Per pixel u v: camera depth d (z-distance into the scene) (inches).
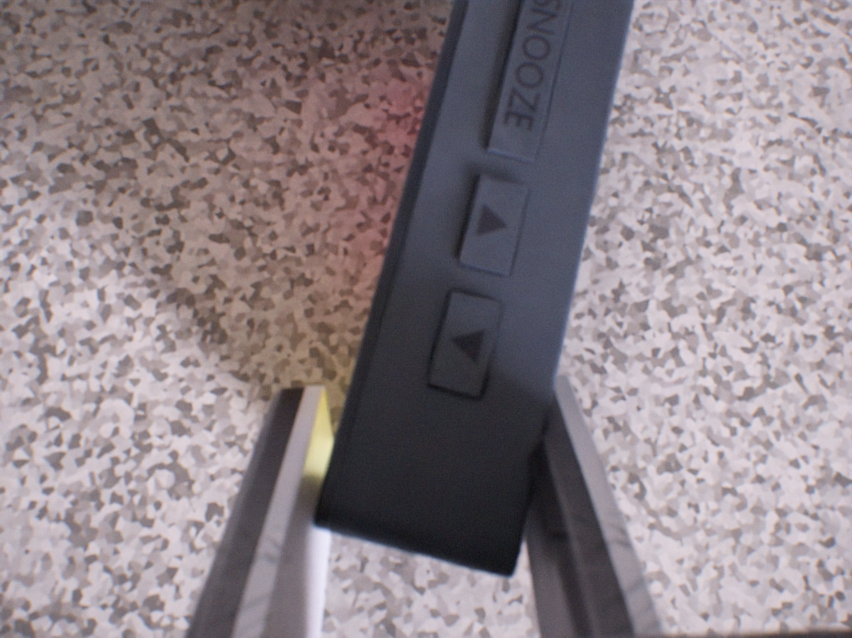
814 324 6.91
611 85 4.57
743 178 7.20
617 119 7.26
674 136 7.25
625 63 7.40
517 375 4.14
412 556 6.24
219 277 6.67
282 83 7.13
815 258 7.06
